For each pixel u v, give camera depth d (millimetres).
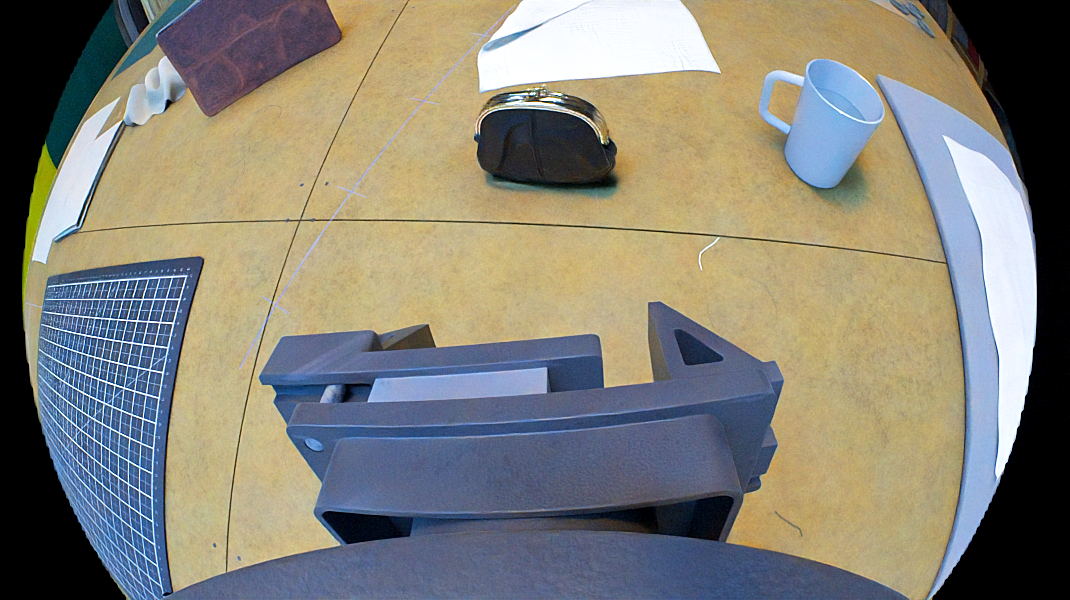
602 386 107
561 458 85
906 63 436
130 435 317
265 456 307
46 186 1030
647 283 336
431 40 492
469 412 93
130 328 370
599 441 87
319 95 475
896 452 254
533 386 100
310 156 432
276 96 491
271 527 282
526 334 330
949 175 336
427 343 162
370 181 405
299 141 445
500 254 358
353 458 90
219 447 312
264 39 457
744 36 453
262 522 284
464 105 433
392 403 97
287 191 415
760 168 370
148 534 272
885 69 427
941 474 234
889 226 333
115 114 629
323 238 384
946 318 289
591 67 439
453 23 504
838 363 292
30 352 405
